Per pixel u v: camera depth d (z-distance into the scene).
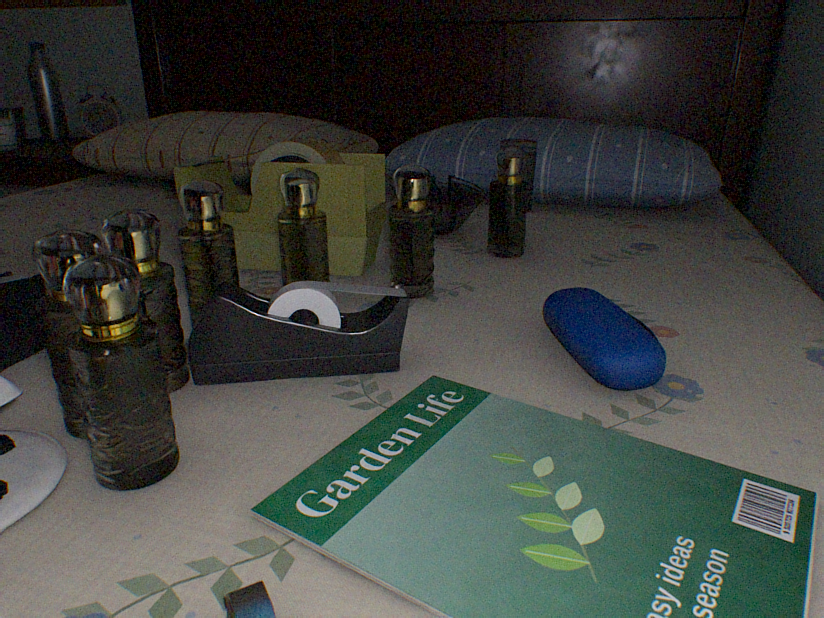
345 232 0.715
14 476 0.377
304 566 0.319
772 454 0.413
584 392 0.490
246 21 1.549
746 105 1.312
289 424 0.445
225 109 1.665
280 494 0.364
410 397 0.469
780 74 1.229
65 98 1.846
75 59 1.790
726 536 0.332
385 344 0.509
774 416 0.457
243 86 1.628
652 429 0.440
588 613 0.286
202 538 0.340
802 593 0.296
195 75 1.653
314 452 0.414
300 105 1.604
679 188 0.992
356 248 0.730
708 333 0.594
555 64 1.405
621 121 1.410
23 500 0.359
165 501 0.368
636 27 1.336
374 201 0.786
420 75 1.495
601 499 0.360
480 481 0.375
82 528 0.347
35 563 0.322
